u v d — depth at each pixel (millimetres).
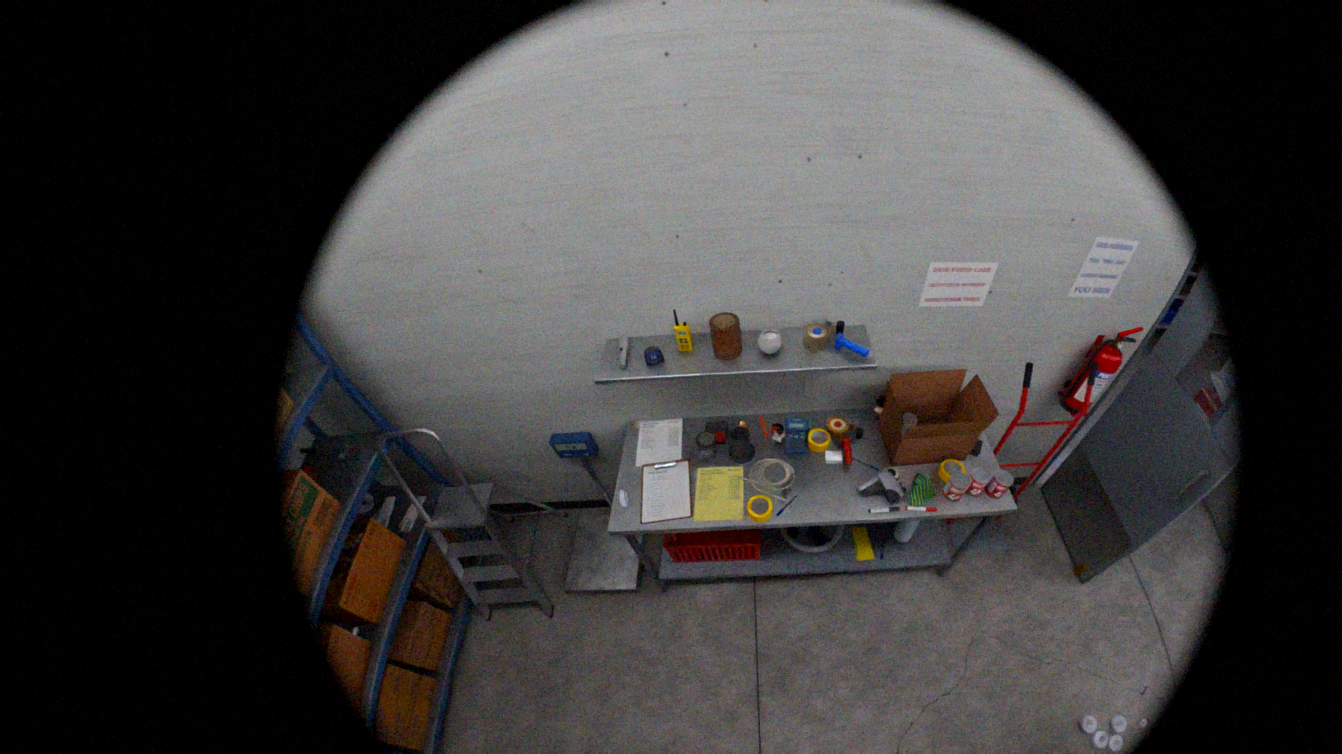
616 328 1728
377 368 1802
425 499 2198
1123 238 1424
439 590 2221
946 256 1516
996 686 2116
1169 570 2411
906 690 2140
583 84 1038
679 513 1825
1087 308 1698
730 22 942
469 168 1182
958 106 1111
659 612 2448
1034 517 2719
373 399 1962
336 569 1820
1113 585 2395
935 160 1243
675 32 954
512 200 1283
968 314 1729
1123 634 2208
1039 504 2776
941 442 1813
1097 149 1166
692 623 2404
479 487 2092
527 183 1245
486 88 1000
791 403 2133
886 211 1381
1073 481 2468
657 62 1012
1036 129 1144
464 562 2455
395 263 1404
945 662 2213
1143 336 1817
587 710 2126
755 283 1591
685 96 1089
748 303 1660
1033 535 2641
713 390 2038
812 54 1012
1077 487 2432
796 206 1363
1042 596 2395
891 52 1003
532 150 1167
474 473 2525
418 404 2014
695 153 1217
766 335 1625
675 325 1612
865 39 978
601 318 1685
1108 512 2173
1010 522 2707
